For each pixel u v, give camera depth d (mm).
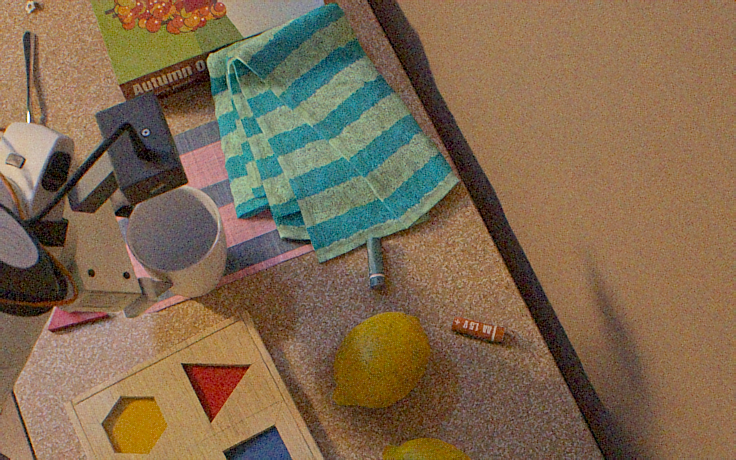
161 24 993
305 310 980
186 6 999
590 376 975
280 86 997
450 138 1092
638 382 851
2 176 727
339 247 988
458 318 964
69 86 1038
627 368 863
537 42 737
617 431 965
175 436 938
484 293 985
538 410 958
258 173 990
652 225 687
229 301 982
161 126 717
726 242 594
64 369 965
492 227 1086
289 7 998
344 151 982
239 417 943
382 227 992
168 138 716
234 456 941
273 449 943
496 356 970
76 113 1030
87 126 1026
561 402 960
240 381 951
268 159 989
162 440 937
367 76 1009
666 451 855
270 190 980
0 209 680
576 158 767
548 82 752
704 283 647
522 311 981
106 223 846
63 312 971
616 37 611
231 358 956
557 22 686
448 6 897
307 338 973
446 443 899
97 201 755
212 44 987
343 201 986
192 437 938
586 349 951
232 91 1001
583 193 785
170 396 947
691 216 624
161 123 717
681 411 783
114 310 858
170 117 1029
